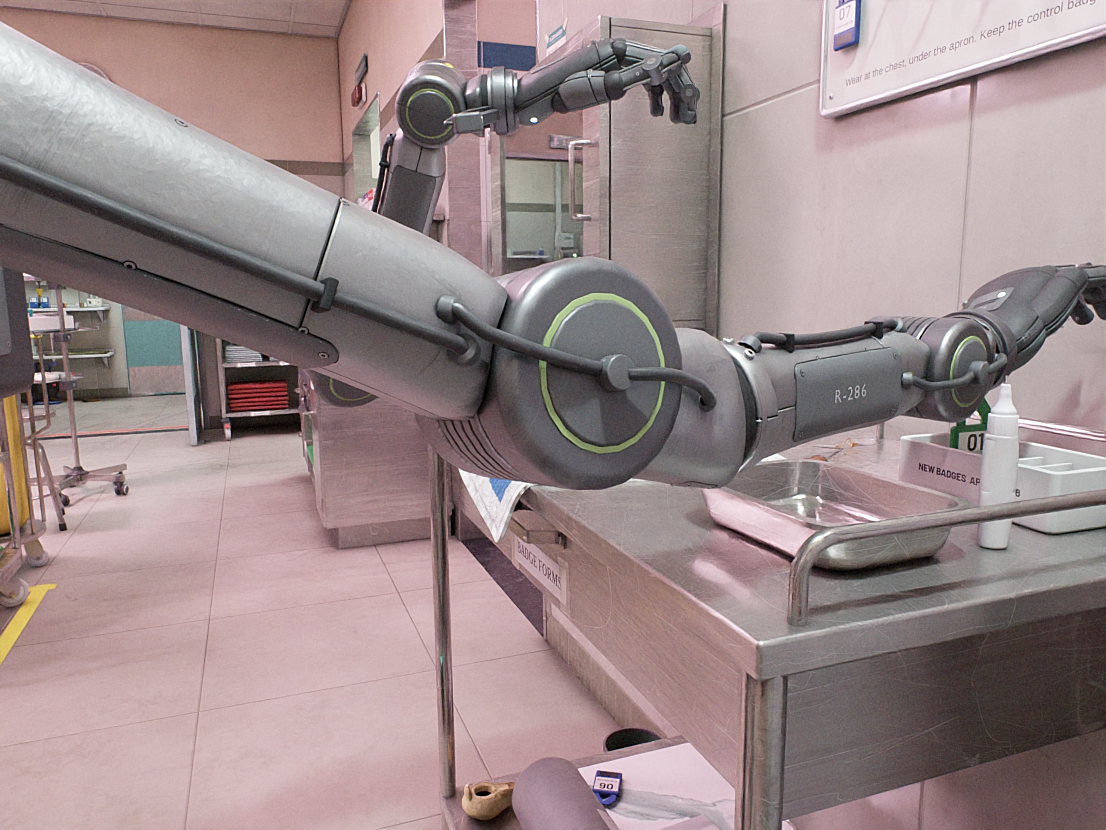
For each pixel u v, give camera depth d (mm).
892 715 466
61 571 2974
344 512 3144
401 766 1729
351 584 2806
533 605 2596
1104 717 536
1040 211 800
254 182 272
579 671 2098
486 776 1690
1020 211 820
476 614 2534
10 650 2318
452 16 2957
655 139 1305
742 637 406
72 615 2565
